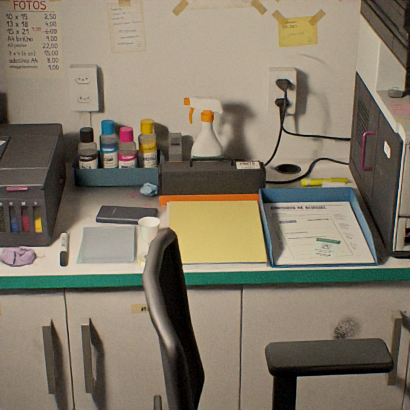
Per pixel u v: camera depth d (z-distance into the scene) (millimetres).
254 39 2270
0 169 1972
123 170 2240
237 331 1957
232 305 1927
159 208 2145
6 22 2226
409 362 2011
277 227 2034
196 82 2315
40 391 2008
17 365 1974
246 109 2353
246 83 2321
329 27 2264
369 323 1961
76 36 2249
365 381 2030
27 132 2175
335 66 2310
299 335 1968
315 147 2408
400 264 1899
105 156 2293
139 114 2348
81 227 2056
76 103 2283
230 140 2390
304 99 2347
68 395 2016
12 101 2318
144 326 1942
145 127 2268
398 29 1812
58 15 2223
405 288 1924
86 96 2287
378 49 1975
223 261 1877
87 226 2061
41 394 2012
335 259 1903
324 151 2414
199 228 2013
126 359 1978
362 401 2055
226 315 1937
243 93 2333
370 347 1823
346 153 2419
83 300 1907
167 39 2262
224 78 2313
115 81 2305
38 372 1985
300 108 2357
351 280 1895
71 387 2007
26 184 1901
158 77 2305
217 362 1991
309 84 2329
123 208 2109
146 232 1972
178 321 1642
